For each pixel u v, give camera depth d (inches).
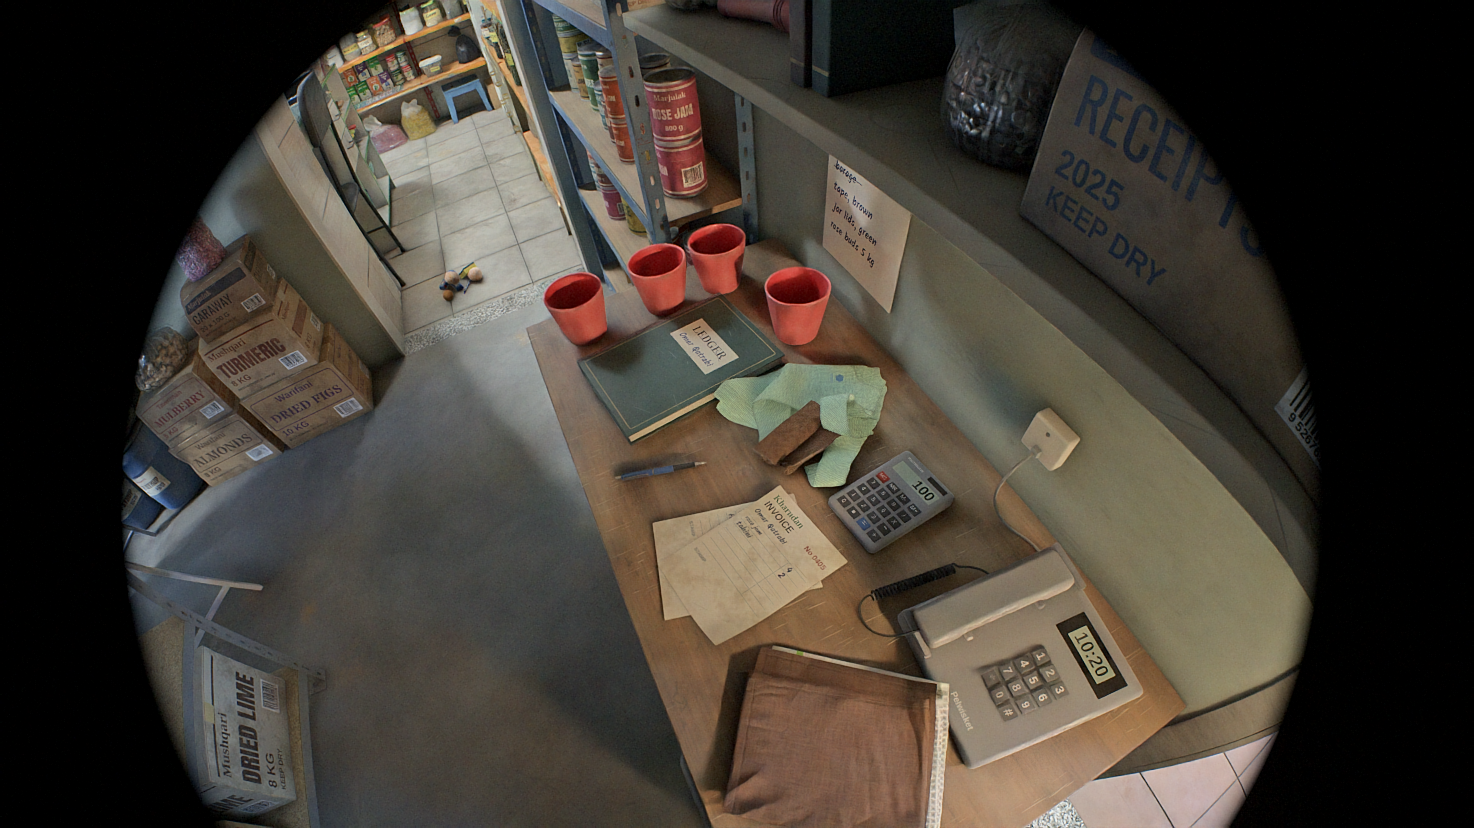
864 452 30.55
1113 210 9.37
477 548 64.92
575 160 72.56
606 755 50.80
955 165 13.32
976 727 21.38
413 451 74.84
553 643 57.46
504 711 53.94
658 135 39.16
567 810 48.36
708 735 23.30
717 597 26.53
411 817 48.80
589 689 54.42
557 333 39.00
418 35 122.22
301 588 64.34
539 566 62.72
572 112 57.45
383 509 69.77
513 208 110.52
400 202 121.09
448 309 92.71
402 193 123.97
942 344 29.19
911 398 32.35
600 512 30.16
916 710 22.25
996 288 23.59
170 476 70.58
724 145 44.36
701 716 23.77
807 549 27.45
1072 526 25.17
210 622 43.26
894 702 22.70
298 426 76.16
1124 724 21.43
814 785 21.30
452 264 101.04
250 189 56.62
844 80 15.99
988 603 21.95
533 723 53.05
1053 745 21.44
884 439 30.90
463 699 54.97
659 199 39.53
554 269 95.38
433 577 63.33
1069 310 10.20
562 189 77.25
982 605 22.02
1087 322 9.91
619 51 30.25
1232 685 18.61
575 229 83.19
